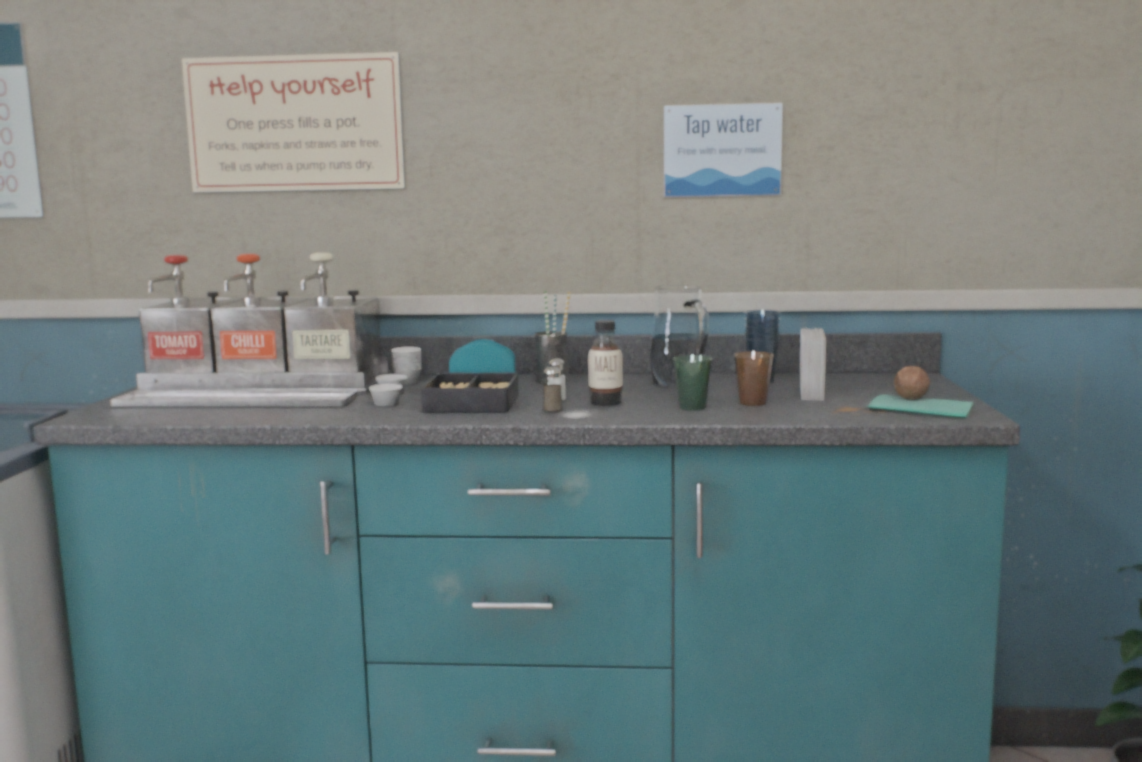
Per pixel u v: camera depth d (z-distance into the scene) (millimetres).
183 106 2397
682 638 1985
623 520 1951
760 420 1914
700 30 2280
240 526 2012
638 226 2369
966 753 1985
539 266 2403
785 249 2354
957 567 1919
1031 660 2489
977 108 2266
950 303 2335
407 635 2028
